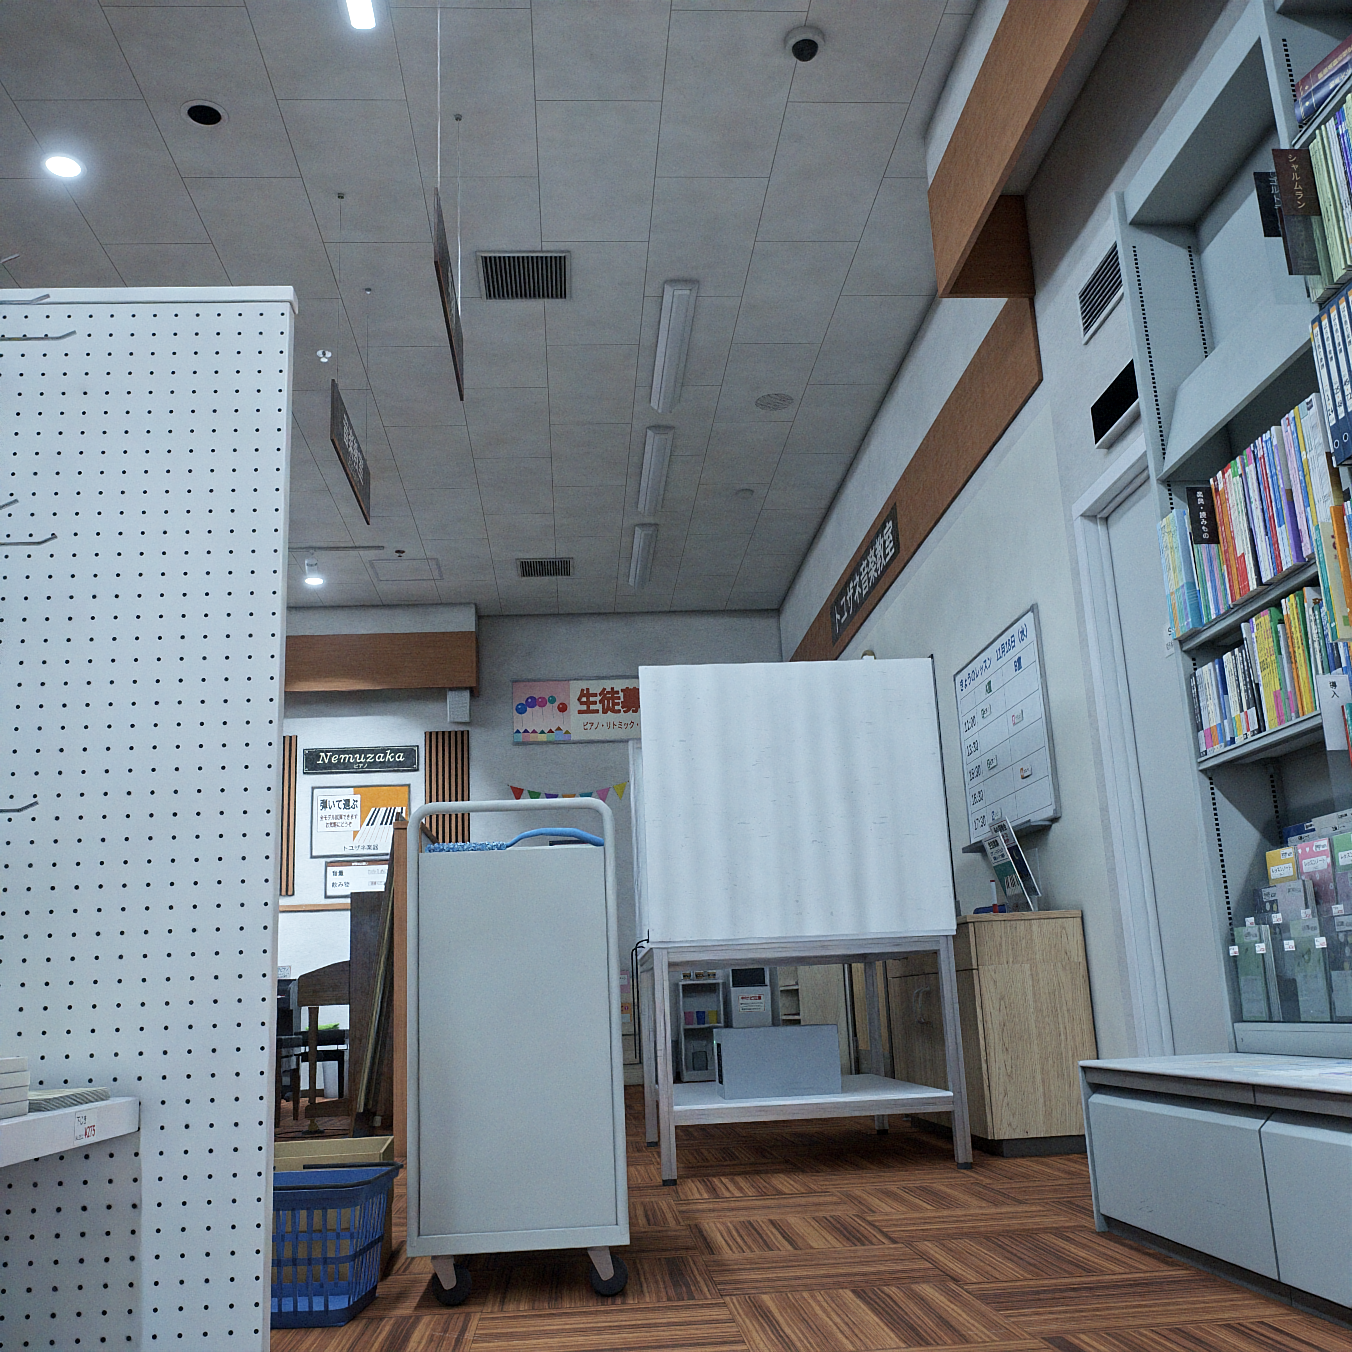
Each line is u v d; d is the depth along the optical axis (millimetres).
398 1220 3649
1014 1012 4525
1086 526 4527
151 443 1549
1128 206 3598
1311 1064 2449
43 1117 1122
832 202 5459
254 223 5416
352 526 8794
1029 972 4561
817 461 8084
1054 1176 3915
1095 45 4228
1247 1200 2324
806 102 4840
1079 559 4543
